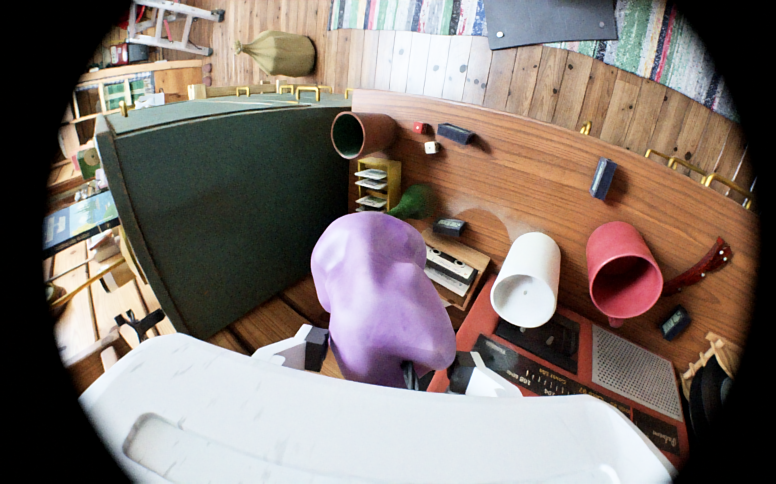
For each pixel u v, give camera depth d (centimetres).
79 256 51.6
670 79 54.0
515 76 84.3
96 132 17.9
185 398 5.6
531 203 33.6
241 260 44.5
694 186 20.4
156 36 137.0
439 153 38.1
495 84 89.6
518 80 84.4
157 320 29.0
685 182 21.0
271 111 38.6
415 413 7.6
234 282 44.6
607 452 6.0
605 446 6.2
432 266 38.7
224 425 5.3
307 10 116.9
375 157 44.7
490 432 7.1
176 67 179.7
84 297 41.1
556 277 27.5
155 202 27.7
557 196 31.2
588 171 27.8
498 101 91.9
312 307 56.5
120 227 31.1
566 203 30.9
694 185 20.4
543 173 31.1
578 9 60.4
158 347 6.9
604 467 5.5
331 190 59.4
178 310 35.4
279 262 53.4
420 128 36.4
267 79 156.3
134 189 24.5
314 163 51.8
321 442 5.8
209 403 5.8
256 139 38.5
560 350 31.3
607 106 71.0
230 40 162.9
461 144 35.7
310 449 5.5
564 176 29.7
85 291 42.6
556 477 5.5
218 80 193.3
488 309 33.3
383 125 37.1
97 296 43.0
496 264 40.3
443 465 5.8
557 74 76.0
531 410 8.2
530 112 87.2
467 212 39.5
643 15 49.8
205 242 36.9
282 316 52.8
